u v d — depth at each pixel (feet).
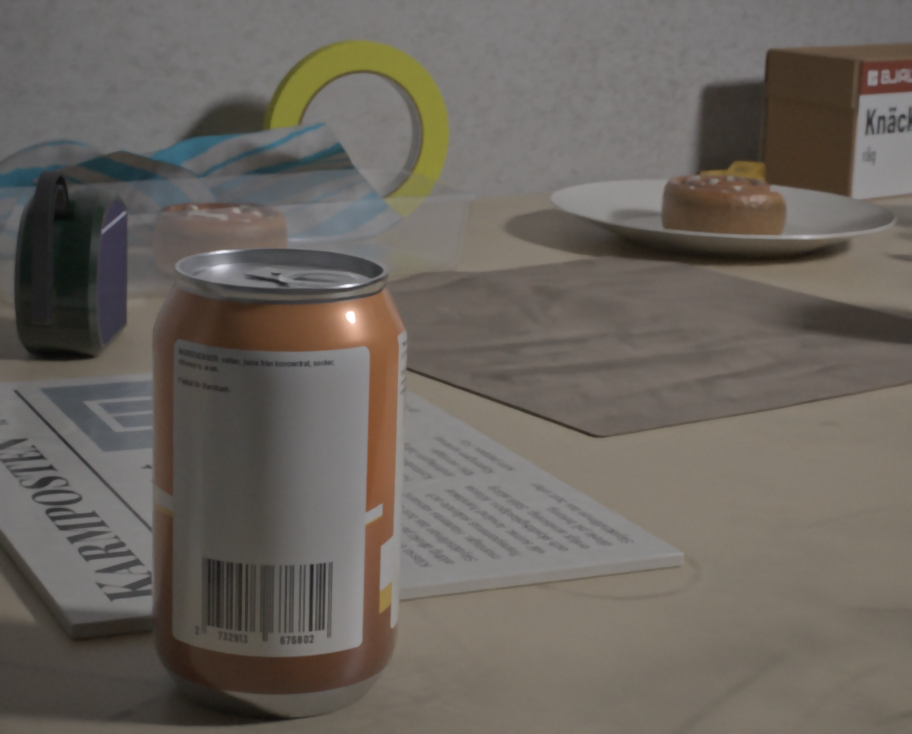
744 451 2.666
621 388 2.948
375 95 4.418
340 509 1.731
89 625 1.942
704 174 4.554
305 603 1.736
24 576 2.106
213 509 1.722
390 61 4.062
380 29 4.392
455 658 1.934
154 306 3.387
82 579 2.056
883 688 1.898
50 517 2.243
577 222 4.344
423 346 3.158
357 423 1.724
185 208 3.614
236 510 1.716
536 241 4.105
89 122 4.003
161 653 1.799
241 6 4.166
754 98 5.148
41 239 2.842
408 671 1.898
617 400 2.880
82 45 3.960
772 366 3.109
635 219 4.305
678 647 1.982
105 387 2.797
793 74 4.822
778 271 3.891
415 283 3.613
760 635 2.021
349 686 1.781
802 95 4.810
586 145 4.826
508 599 2.095
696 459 2.621
